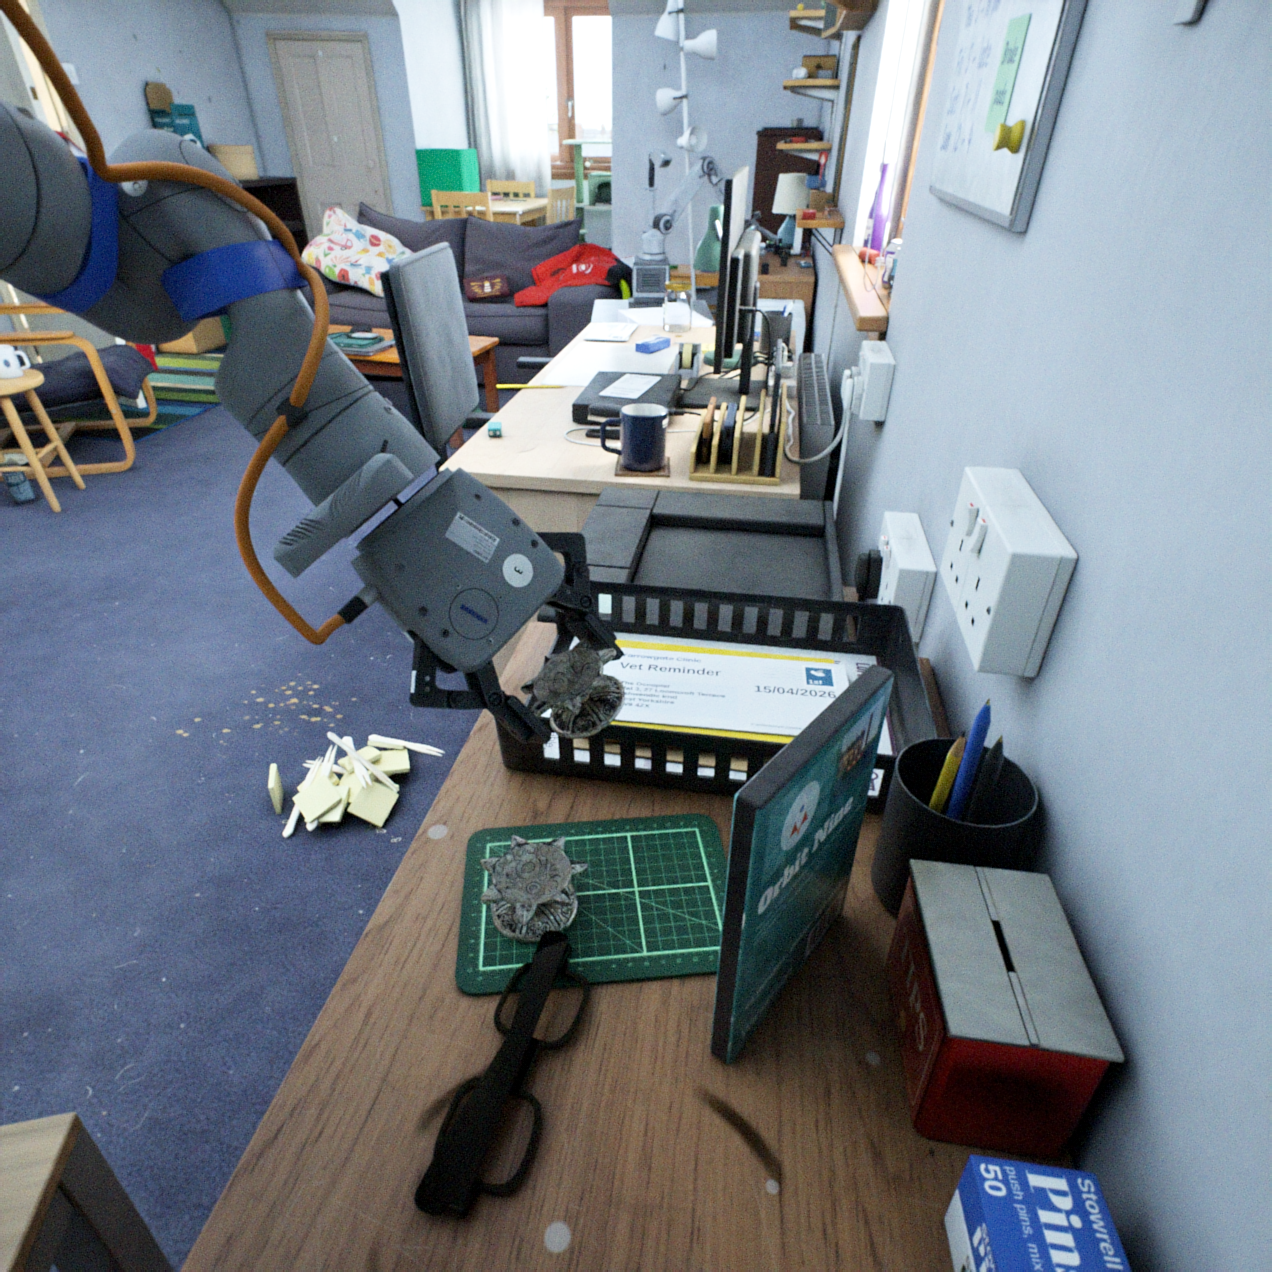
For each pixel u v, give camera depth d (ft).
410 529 1.536
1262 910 0.945
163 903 5.002
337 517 1.369
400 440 1.502
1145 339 1.364
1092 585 1.461
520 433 5.105
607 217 22.986
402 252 15.177
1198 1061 1.042
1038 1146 1.306
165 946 4.743
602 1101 1.390
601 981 1.570
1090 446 1.533
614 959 1.611
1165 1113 1.106
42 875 5.197
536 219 23.027
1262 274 1.069
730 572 3.528
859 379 4.081
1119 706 1.318
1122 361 1.440
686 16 17.108
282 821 5.579
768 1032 1.496
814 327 11.456
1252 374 1.063
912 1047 1.376
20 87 11.375
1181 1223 1.058
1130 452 1.370
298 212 19.943
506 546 1.636
